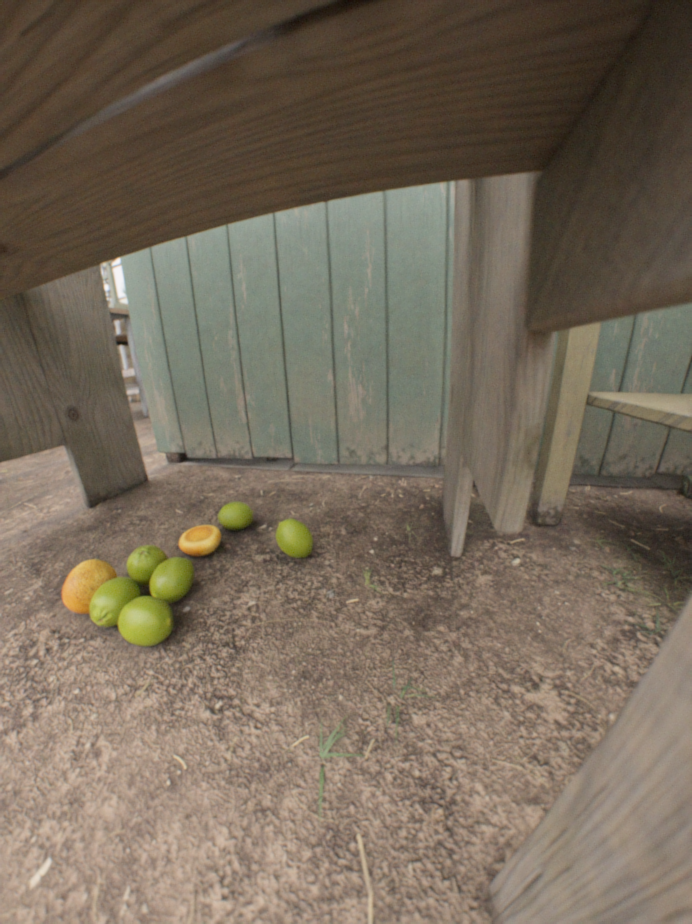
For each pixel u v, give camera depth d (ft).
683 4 0.176
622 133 0.249
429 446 2.495
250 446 2.954
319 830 0.579
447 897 0.472
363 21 0.230
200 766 0.701
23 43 0.214
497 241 0.714
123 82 0.264
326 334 2.384
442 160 0.429
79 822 0.575
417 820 0.587
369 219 1.997
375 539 1.775
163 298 2.630
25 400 1.788
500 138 0.376
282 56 0.257
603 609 1.109
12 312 1.665
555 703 0.799
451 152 0.409
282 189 0.498
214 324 2.595
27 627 1.129
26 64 0.230
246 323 2.514
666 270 0.212
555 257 0.407
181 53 0.244
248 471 3.031
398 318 2.203
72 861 0.514
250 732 0.787
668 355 1.783
